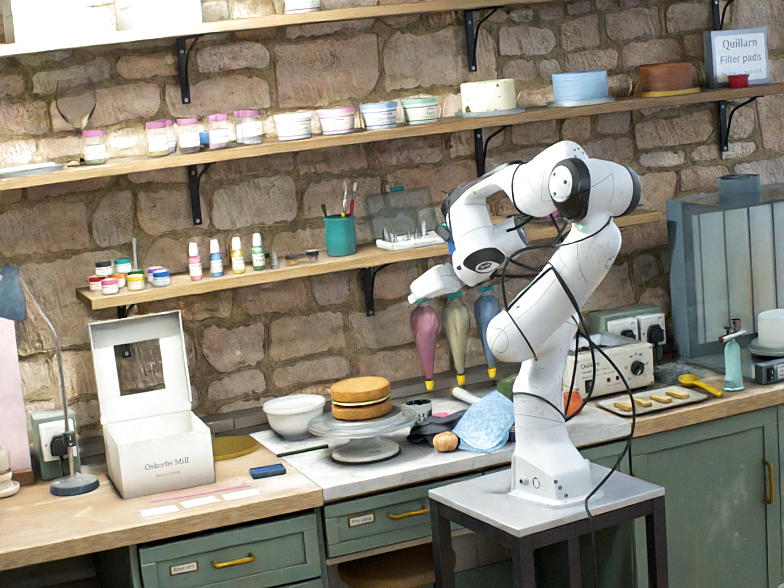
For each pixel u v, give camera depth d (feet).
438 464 11.847
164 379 13.333
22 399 12.364
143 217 13.126
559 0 13.482
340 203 13.780
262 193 13.500
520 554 10.044
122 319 12.312
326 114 12.931
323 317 13.849
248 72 13.356
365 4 13.681
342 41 13.646
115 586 11.987
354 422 12.011
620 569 12.960
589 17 14.549
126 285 12.757
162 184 13.169
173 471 11.789
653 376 13.515
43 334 12.894
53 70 12.704
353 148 13.803
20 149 12.653
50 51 12.283
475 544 14.475
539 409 10.585
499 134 14.329
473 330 14.427
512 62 14.296
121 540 10.948
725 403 12.813
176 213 13.214
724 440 12.920
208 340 13.462
